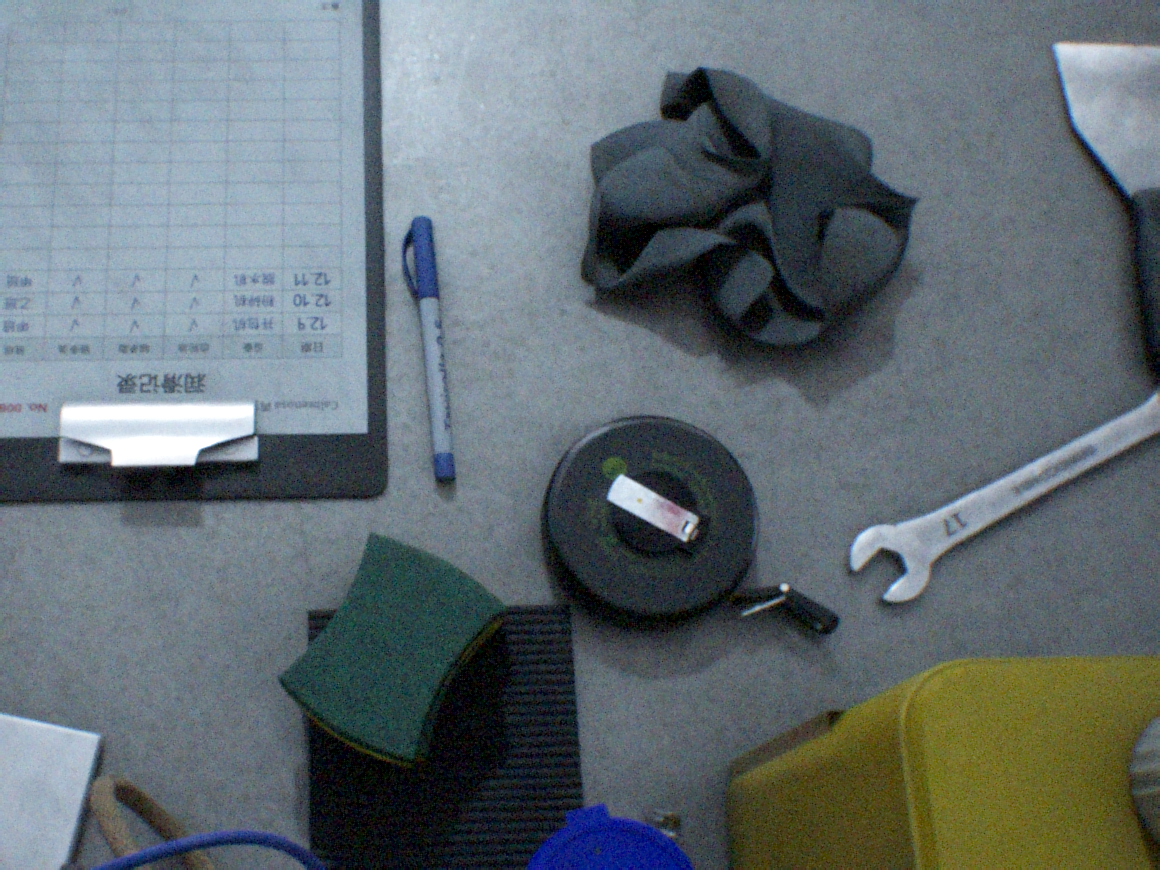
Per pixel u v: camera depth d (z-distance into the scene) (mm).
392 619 650
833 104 807
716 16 825
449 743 686
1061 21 827
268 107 798
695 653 705
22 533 721
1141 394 752
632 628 709
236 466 731
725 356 757
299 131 794
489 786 680
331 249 770
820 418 746
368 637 647
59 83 802
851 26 824
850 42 821
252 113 797
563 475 708
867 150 794
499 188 788
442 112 803
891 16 827
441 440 729
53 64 806
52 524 723
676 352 757
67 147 789
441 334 751
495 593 714
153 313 757
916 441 742
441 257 774
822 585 717
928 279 773
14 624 706
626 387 750
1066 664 458
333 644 646
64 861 661
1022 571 721
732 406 748
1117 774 444
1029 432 745
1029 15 828
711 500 704
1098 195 790
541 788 680
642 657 704
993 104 808
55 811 668
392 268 771
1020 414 748
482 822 674
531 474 734
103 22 815
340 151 790
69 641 704
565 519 700
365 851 669
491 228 780
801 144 781
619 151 792
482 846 671
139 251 769
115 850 569
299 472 730
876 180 773
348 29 815
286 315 758
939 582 718
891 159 796
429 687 640
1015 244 780
